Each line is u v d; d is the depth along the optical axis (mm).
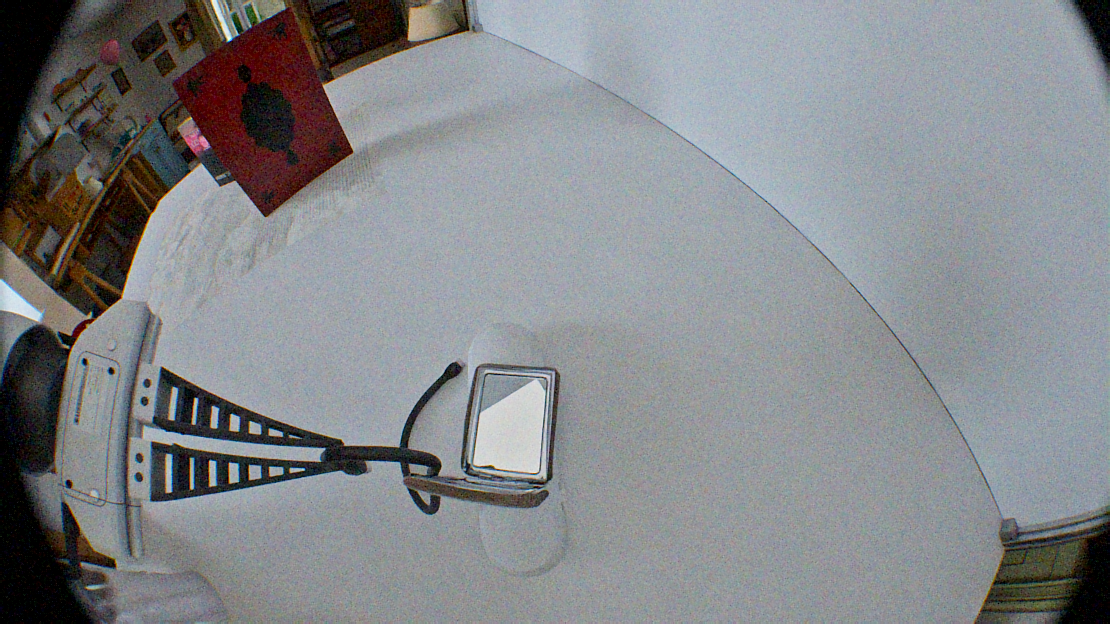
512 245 390
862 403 289
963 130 156
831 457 262
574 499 254
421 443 273
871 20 177
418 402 285
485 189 441
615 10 455
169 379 79
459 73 671
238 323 324
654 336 333
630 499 254
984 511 179
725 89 396
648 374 313
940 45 130
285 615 157
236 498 212
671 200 435
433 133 523
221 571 159
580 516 246
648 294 358
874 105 234
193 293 347
